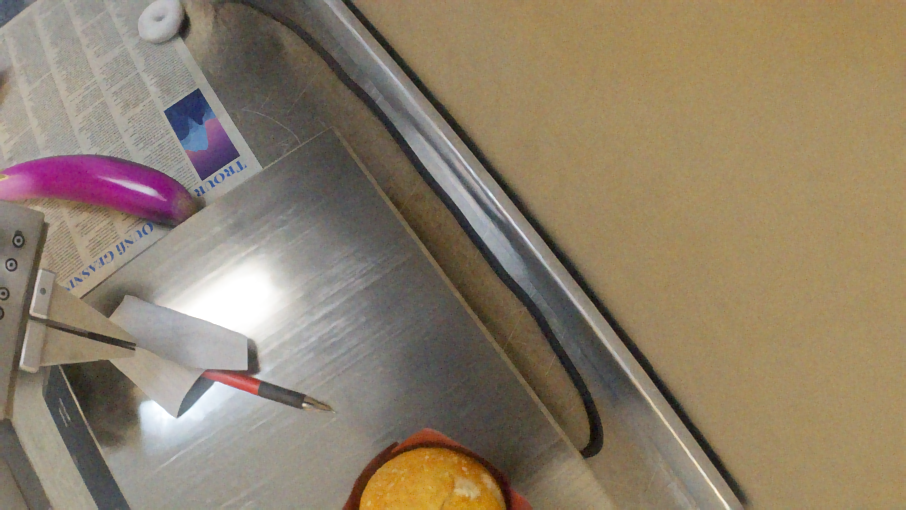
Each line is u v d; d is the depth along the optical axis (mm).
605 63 275
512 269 530
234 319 409
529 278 522
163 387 386
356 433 386
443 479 299
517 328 515
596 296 474
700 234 291
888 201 167
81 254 541
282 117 578
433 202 549
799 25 162
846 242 197
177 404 384
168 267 421
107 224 550
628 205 342
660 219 318
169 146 572
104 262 539
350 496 311
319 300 412
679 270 331
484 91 424
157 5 602
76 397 393
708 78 218
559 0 274
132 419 389
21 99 600
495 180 522
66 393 421
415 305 410
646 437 485
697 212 282
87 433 409
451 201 542
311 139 448
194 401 393
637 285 394
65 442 455
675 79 237
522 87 369
